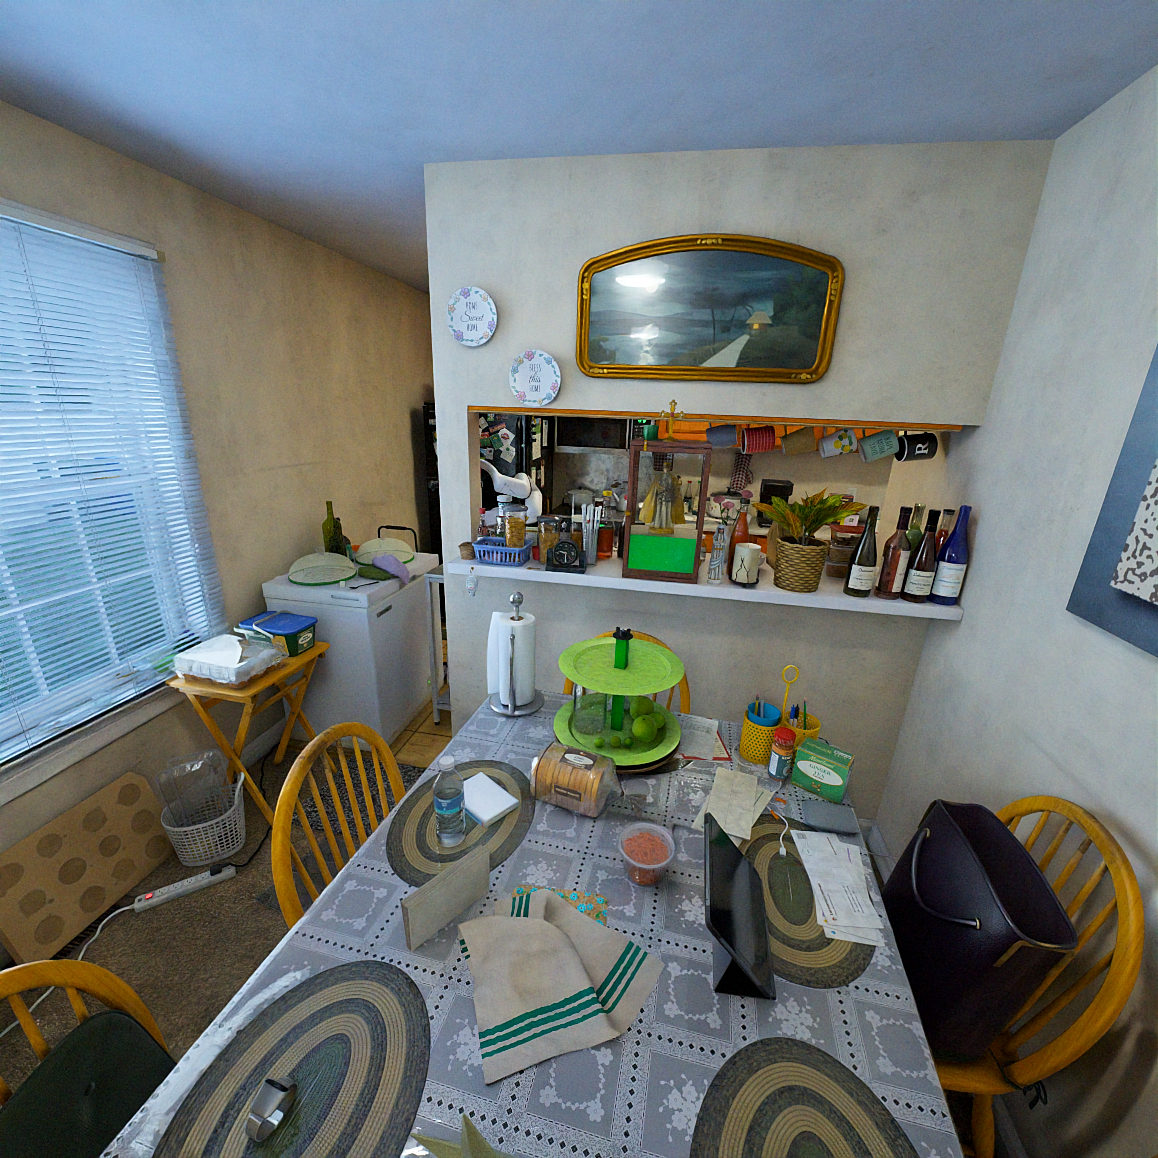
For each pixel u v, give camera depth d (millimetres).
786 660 2024
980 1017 993
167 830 1884
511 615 1650
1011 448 1498
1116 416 1136
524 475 2559
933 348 1618
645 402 1827
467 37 1118
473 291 1793
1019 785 1334
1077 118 1309
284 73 1260
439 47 1153
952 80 1191
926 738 1822
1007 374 1547
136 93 1355
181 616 2220
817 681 2027
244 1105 702
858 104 1303
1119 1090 968
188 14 1067
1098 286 1218
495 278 1792
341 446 2988
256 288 2298
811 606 1751
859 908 1023
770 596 1767
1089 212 1265
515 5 1023
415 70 1237
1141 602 996
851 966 917
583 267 1707
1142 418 1030
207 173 1840
